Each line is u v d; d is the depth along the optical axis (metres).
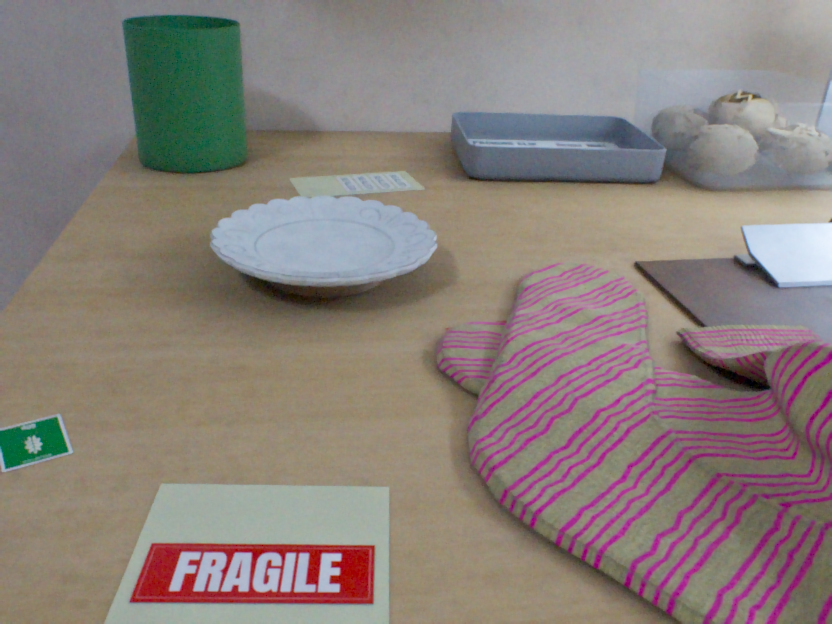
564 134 0.745
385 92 0.753
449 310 0.420
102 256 0.462
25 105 0.713
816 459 0.291
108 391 0.335
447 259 0.483
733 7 0.762
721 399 0.341
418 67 0.746
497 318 0.414
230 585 0.241
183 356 0.364
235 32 0.597
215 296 0.422
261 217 0.473
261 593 0.238
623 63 0.772
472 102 0.770
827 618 0.233
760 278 0.472
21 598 0.233
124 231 0.500
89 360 0.357
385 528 0.267
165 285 0.431
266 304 0.416
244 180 0.606
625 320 0.402
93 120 0.727
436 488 0.288
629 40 0.762
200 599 0.235
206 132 0.604
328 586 0.242
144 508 0.271
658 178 0.649
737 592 0.241
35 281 0.428
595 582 0.250
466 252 0.495
